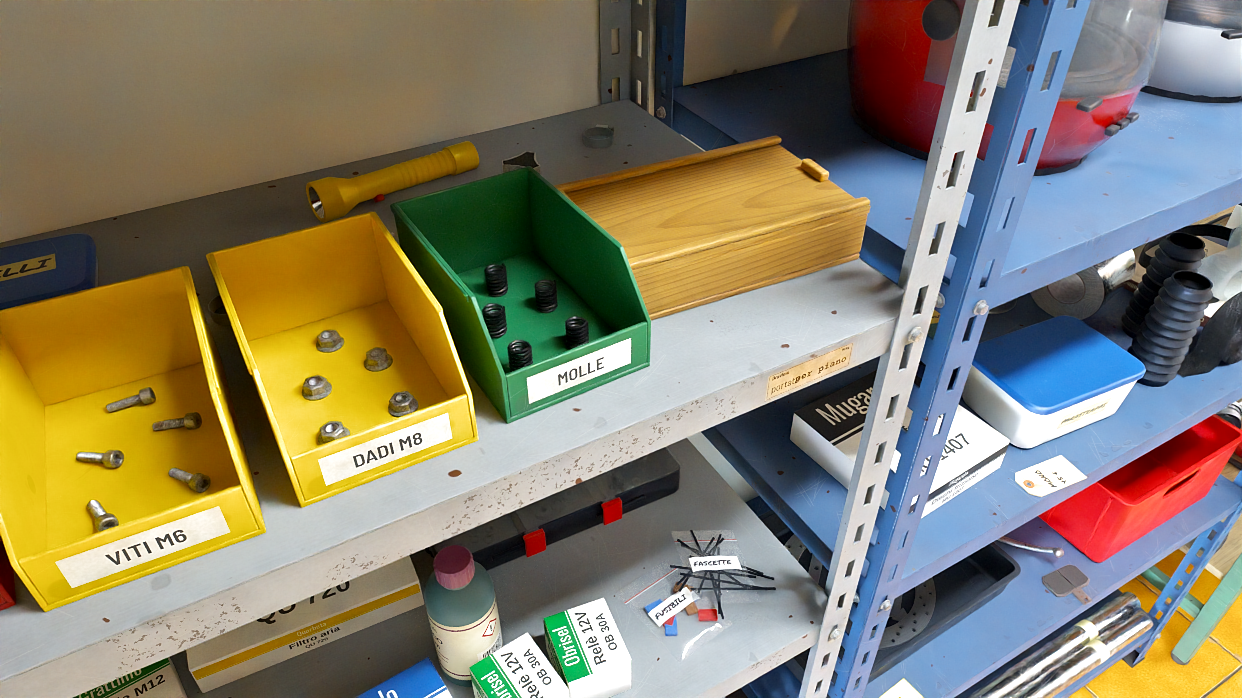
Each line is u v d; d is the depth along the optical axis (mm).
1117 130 744
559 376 528
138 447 505
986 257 625
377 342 583
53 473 488
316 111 767
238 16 695
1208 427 1470
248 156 759
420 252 566
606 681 773
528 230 660
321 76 753
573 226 594
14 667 399
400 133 819
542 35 838
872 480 727
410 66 789
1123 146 832
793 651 853
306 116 765
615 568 904
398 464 493
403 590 841
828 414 1024
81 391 537
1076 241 696
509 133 848
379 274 606
